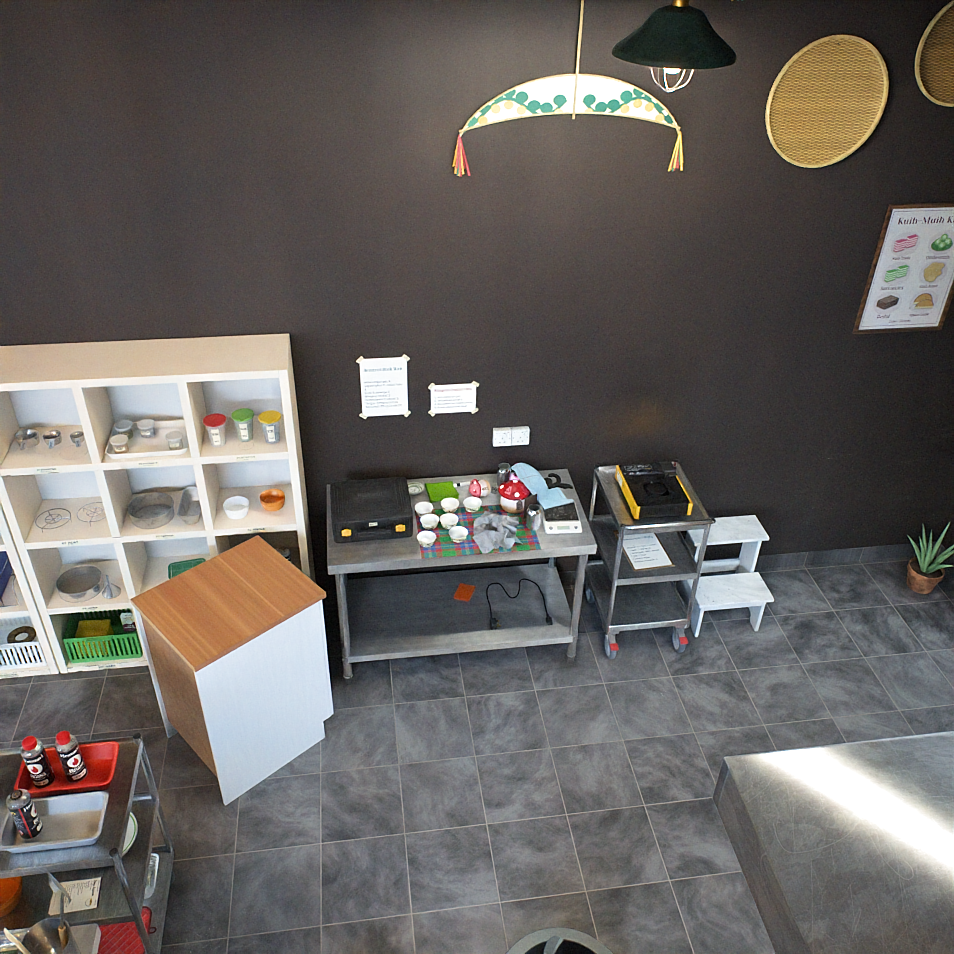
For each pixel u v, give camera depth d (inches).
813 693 174.62
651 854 146.23
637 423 176.44
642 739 164.83
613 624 177.94
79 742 121.20
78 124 131.69
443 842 147.17
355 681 174.56
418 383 164.33
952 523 202.55
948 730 168.02
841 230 159.01
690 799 154.75
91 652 176.01
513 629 175.95
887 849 61.13
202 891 139.54
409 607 180.29
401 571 189.42
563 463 179.40
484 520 163.18
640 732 166.11
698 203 152.31
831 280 164.46
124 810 113.86
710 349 169.16
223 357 147.41
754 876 69.20
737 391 175.52
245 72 130.92
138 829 125.60
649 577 170.30
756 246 158.41
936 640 186.99
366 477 174.51
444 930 135.39
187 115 133.09
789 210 155.41
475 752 161.70
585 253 154.53
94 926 103.21
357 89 134.39
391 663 178.53
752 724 168.17
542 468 179.36
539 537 161.99
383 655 170.21
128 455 150.11
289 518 163.57
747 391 175.86
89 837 108.16
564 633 175.37
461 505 169.17
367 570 156.37
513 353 163.62
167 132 134.03
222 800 152.63
